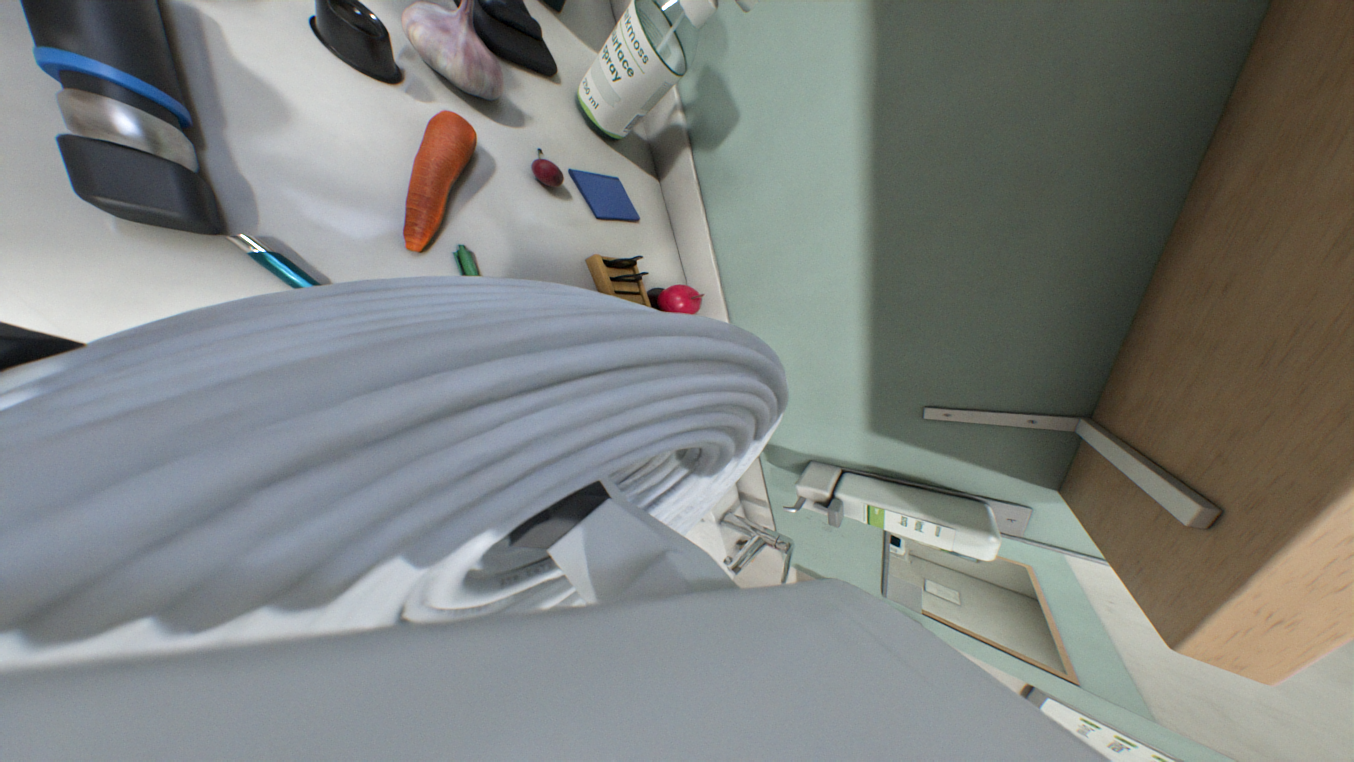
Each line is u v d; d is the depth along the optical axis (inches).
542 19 10.00
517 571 2.59
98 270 4.91
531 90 9.89
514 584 2.41
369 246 7.27
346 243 6.98
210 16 5.50
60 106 4.29
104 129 4.42
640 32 8.43
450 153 7.66
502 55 9.05
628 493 4.16
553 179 9.91
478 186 8.93
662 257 15.33
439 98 8.09
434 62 7.47
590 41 11.40
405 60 7.53
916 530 12.83
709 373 1.99
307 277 6.31
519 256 9.96
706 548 26.72
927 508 12.87
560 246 11.05
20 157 4.44
